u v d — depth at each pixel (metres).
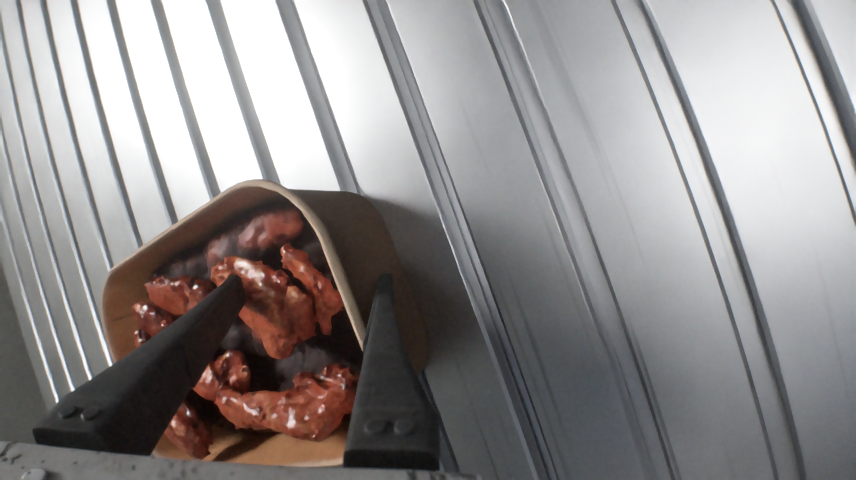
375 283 0.191
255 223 0.203
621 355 0.188
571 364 0.186
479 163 0.194
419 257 0.213
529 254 0.189
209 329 0.162
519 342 0.195
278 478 0.092
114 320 0.255
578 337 0.183
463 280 0.204
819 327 0.143
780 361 0.150
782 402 0.160
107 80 0.315
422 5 0.197
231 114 0.259
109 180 0.328
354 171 0.224
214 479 0.091
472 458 0.213
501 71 0.185
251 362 0.235
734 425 0.159
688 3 0.150
